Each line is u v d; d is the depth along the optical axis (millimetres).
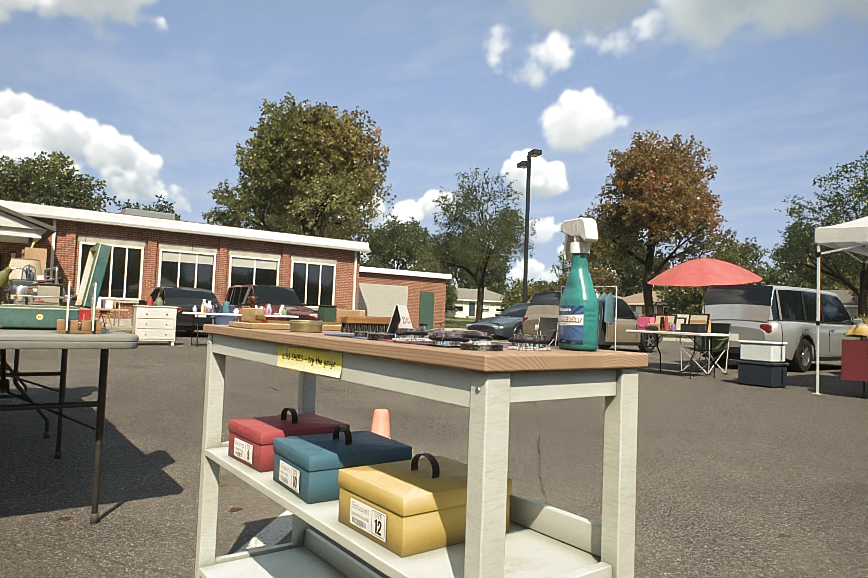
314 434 1620
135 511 2575
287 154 36529
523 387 891
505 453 854
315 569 1770
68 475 3075
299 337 1285
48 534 2284
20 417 4559
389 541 1056
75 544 2199
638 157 38562
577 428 4987
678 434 4886
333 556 1790
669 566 2202
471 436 855
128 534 2314
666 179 37411
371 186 36692
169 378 7393
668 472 3610
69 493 2785
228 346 1676
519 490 3111
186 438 4047
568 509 2826
